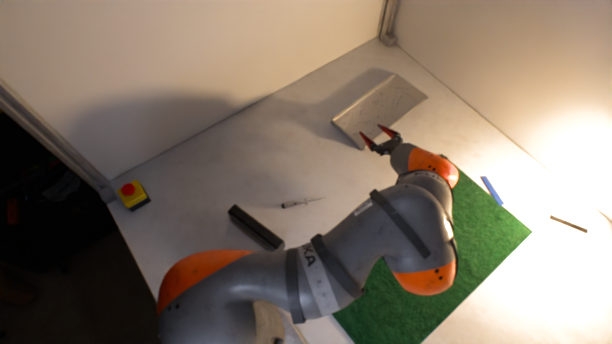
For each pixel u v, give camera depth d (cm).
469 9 120.0
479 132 135.6
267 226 118.0
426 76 148.9
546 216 119.6
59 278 195.4
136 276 195.7
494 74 125.1
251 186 125.0
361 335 102.2
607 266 111.9
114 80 99.5
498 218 118.8
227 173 127.4
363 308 105.6
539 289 108.6
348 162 129.5
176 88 114.1
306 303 63.3
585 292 108.3
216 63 116.4
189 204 121.8
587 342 101.9
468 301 106.9
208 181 125.9
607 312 105.7
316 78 148.5
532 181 125.8
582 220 119.0
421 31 142.0
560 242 115.5
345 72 150.1
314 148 132.3
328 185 125.1
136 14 90.2
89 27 85.9
